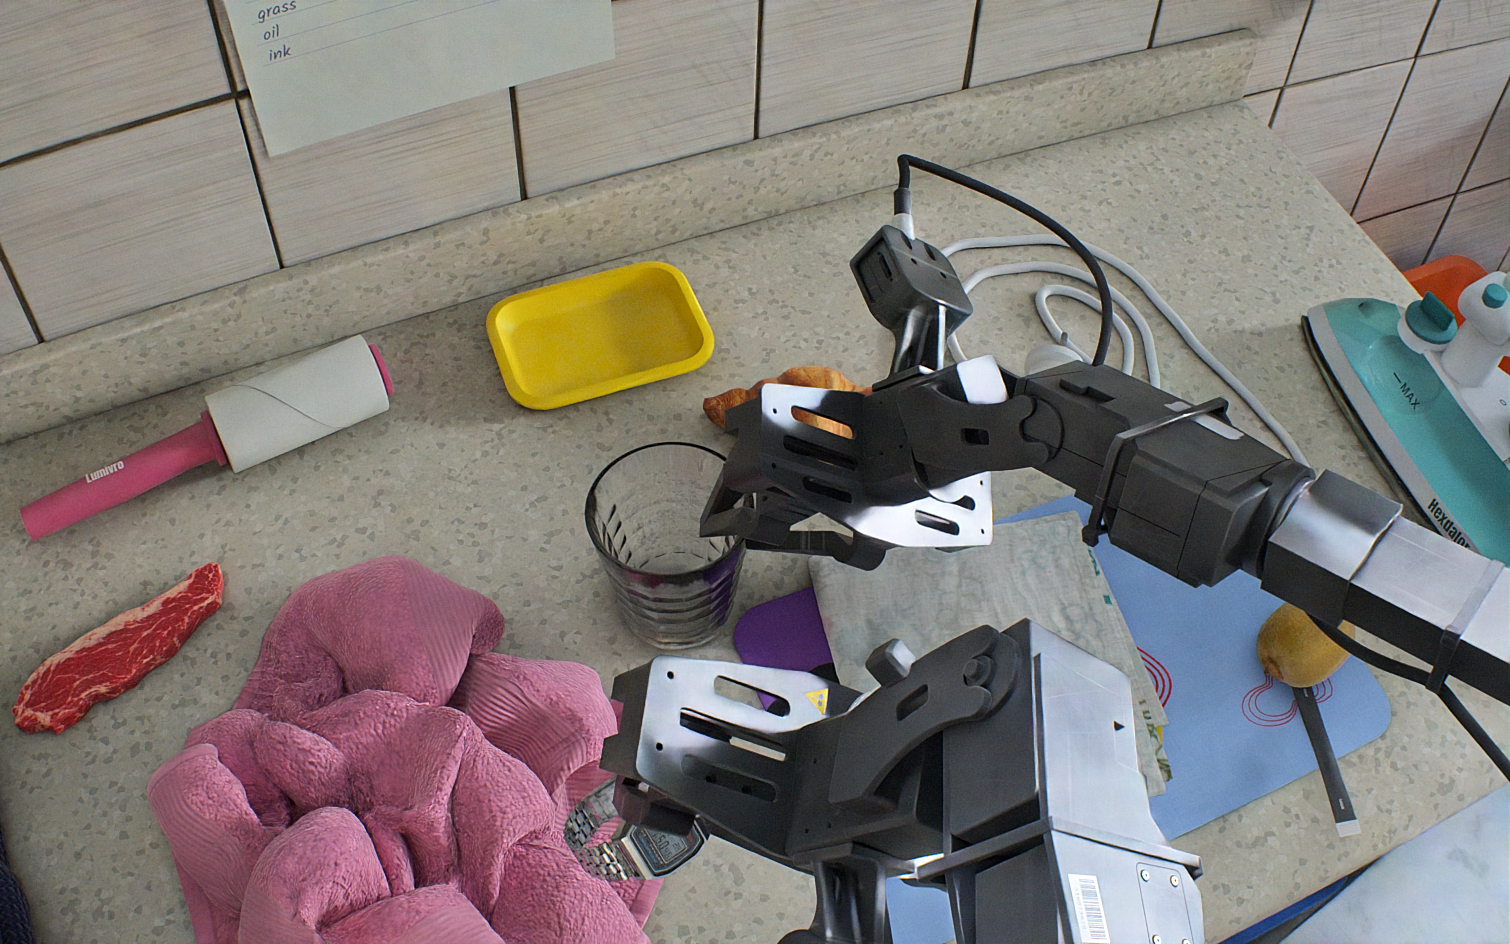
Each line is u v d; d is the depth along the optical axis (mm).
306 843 607
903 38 918
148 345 834
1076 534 809
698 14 839
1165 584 797
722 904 683
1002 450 575
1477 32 1156
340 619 719
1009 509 830
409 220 872
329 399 820
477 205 886
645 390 878
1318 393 890
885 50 920
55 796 703
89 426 853
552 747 697
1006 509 830
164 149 758
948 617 777
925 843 437
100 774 712
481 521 817
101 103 719
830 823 460
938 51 938
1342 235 982
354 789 678
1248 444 535
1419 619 470
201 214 802
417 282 888
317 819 621
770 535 661
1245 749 734
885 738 428
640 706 464
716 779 485
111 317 830
